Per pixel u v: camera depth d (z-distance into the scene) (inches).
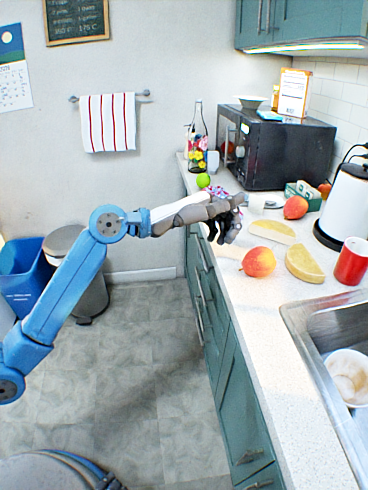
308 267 23.64
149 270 72.55
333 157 40.11
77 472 27.79
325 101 39.34
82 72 42.46
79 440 39.45
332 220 27.02
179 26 40.36
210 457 38.28
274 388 15.60
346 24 16.97
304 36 23.14
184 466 36.99
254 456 21.89
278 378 16.17
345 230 26.19
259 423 20.55
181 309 66.34
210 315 42.16
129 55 42.22
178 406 46.17
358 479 10.23
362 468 10.71
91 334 59.18
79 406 44.87
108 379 50.20
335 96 36.59
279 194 38.85
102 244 19.90
